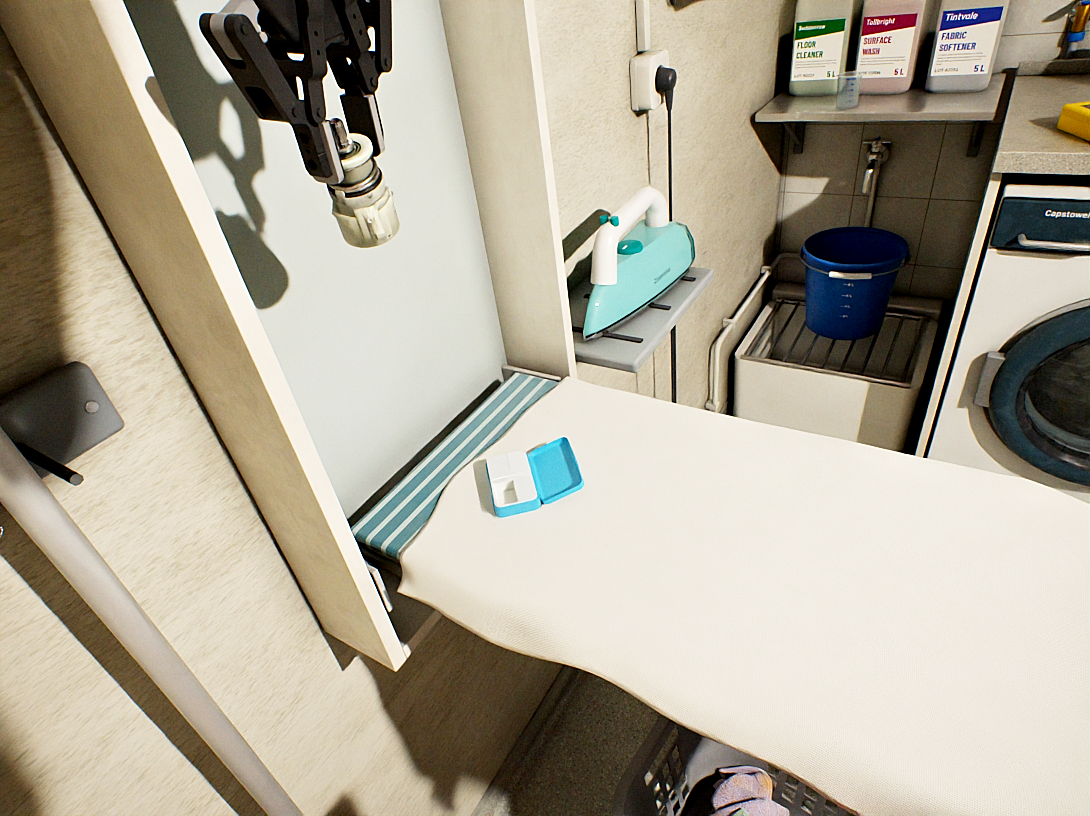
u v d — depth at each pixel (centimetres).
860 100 159.6
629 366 87.8
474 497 70.2
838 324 188.4
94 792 56.6
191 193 40.8
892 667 48.8
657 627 54.2
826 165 194.8
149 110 37.8
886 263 173.6
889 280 179.4
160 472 55.2
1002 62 160.9
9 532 46.7
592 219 108.5
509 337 91.5
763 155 182.8
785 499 63.7
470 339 86.1
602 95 102.3
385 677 88.3
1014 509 58.8
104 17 34.9
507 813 126.9
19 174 42.6
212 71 50.6
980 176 176.2
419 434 81.6
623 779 103.2
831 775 44.3
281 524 63.5
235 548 63.3
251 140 54.5
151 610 57.3
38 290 44.9
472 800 118.9
